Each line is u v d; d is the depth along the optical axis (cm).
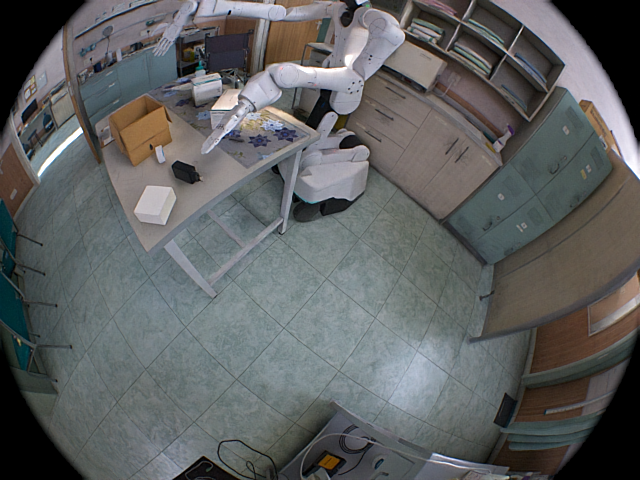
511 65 68.4
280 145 65.1
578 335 70.2
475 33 62.2
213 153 57.5
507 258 143.4
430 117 119.3
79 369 50.7
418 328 126.3
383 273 140.1
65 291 68.9
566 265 66.9
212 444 65.4
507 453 54.3
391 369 109.5
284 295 118.2
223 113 57.9
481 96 109.0
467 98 119.3
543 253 96.6
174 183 49.4
